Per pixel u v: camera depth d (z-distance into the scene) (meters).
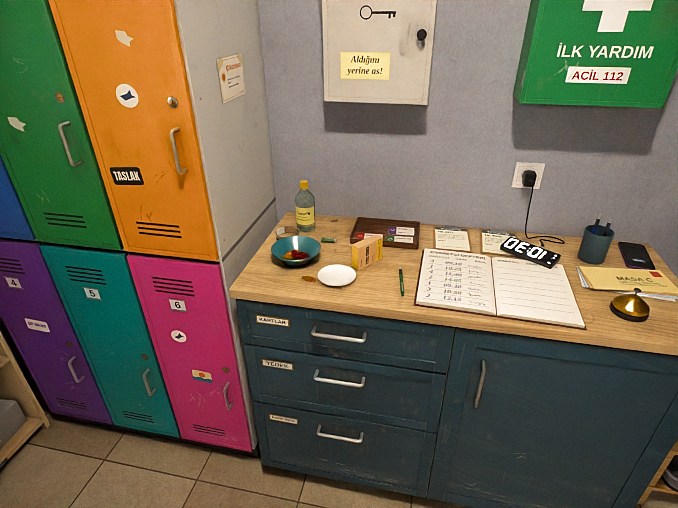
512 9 1.141
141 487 1.616
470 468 1.351
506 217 1.433
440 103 1.297
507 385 1.148
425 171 1.413
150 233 1.187
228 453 1.735
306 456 1.504
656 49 1.012
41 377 1.670
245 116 1.258
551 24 1.030
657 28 0.992
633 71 1.043
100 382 1.601
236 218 1.269
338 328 1.173
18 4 0.940
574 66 1.064
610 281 1.168
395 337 1.146
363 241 1.242
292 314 1.177
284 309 1.174
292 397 1.360
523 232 1.447
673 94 1.161
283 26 1.282
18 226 1.282
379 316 1.106
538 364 1.091
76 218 1.218
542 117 1.258
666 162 1.248
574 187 1.338
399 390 1.243
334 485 1.617
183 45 0.925
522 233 1.437
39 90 1.036
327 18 1.157
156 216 1.154
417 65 1.169
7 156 1.158
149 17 0.895
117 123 1.036
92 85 1.000
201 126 1.025
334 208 1.553
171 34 0.900
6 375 1.695
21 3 0.937
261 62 1.331
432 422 1.276
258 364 1.315
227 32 1.102
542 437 1.217
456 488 1.417
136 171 1.094
